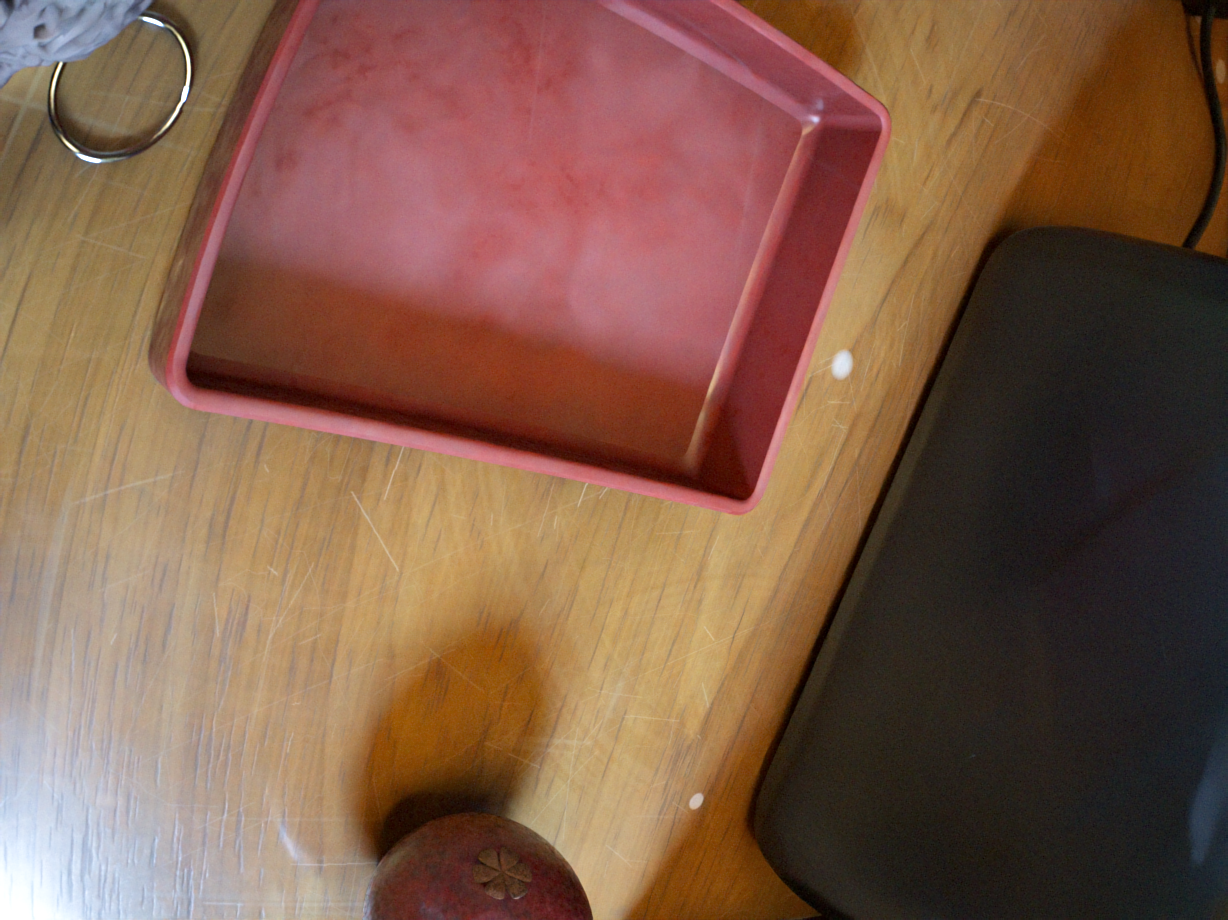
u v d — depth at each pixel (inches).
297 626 8.21
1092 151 14.16
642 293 9.38
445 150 7.22
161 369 5.63
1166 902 10.20
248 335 6.69
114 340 5.94
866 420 12.81
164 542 6.93
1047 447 11.91
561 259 8.56
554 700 10.86
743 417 10.37
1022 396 12.22
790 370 9.99
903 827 12.32
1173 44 14.76
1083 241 12.07
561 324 8.87
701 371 10.34
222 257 6.23
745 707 13.30
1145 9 13.73
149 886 7.77
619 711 11.66
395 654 9.13
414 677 9.39
